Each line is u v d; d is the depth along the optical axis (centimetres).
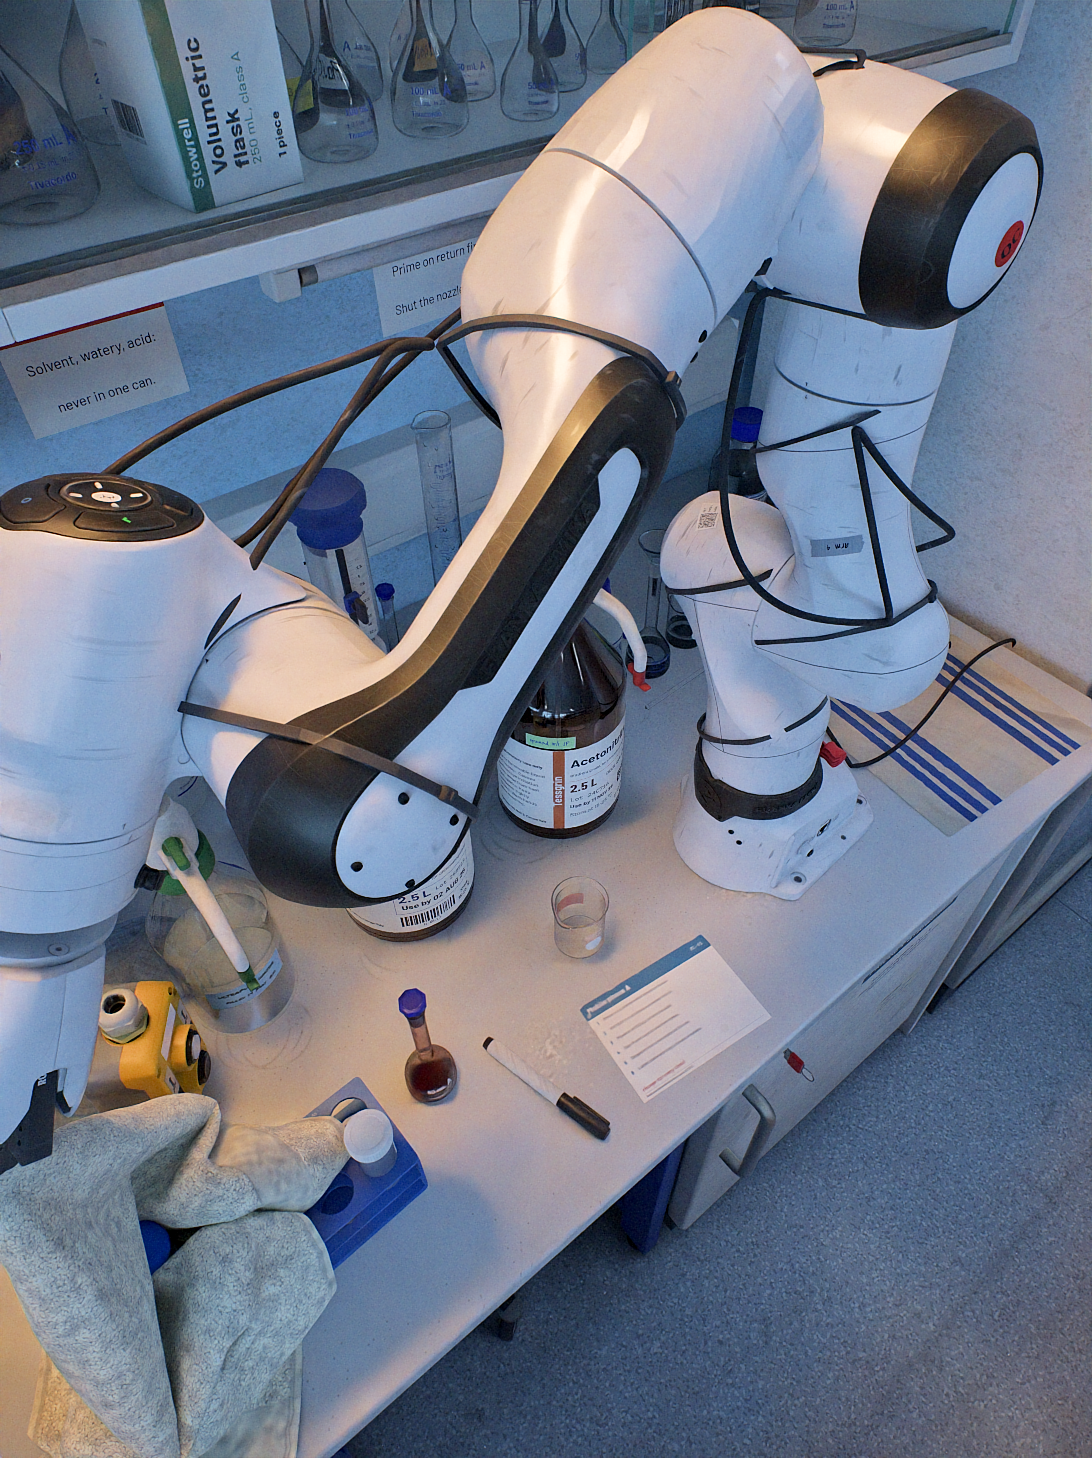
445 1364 142.8
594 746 90.0
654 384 37.1
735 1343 144.3
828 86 44.4
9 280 49.3
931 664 68.0
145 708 35.6
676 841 99.2
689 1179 131.8
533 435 36.1
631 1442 136.1
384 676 35.1
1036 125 92.8
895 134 42.3
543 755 89.7
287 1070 83.3
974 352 108.9
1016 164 41.8
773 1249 153.2
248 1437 64.7
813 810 91.8
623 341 36.4
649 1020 86.2
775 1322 146.2
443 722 35.2
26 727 33.6
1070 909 196.6
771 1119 107.6
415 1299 71.0
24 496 33.3
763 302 137.8
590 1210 75.2
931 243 42.3
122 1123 57.9
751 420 125.7
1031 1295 148.4
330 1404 66.6
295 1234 66.6
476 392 43.7
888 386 57.5
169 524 34.0
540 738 88.0
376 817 34.0
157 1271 62.6
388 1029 85.9
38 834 35.6
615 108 38.3
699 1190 132.7
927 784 104.9
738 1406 138.9
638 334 37.7
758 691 80.8
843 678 69.4
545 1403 139.4
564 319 36.6
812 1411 138.4
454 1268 72.4
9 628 32.3
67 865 36.8
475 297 39.4
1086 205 92.6
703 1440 136.2
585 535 36.9
